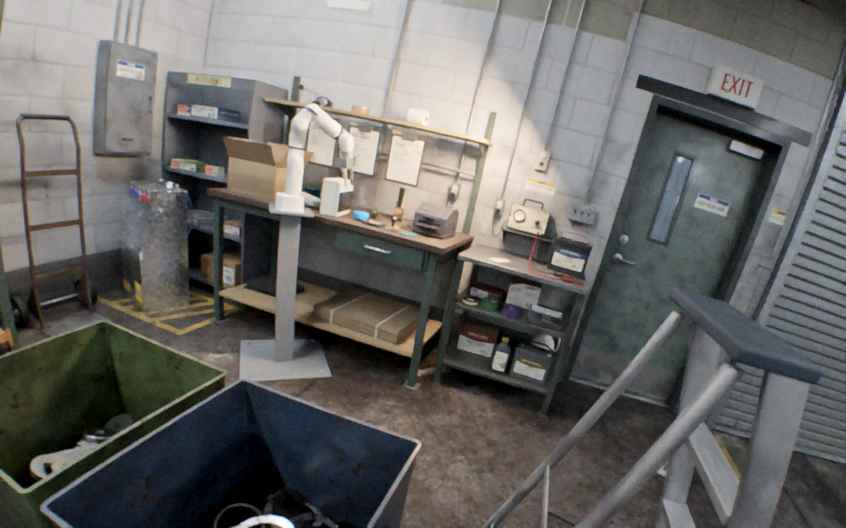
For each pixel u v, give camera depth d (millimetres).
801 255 2318
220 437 957
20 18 1165
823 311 2405
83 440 977
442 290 2798
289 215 1871
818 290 2355
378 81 2377
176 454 809
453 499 1599
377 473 1035
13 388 773
